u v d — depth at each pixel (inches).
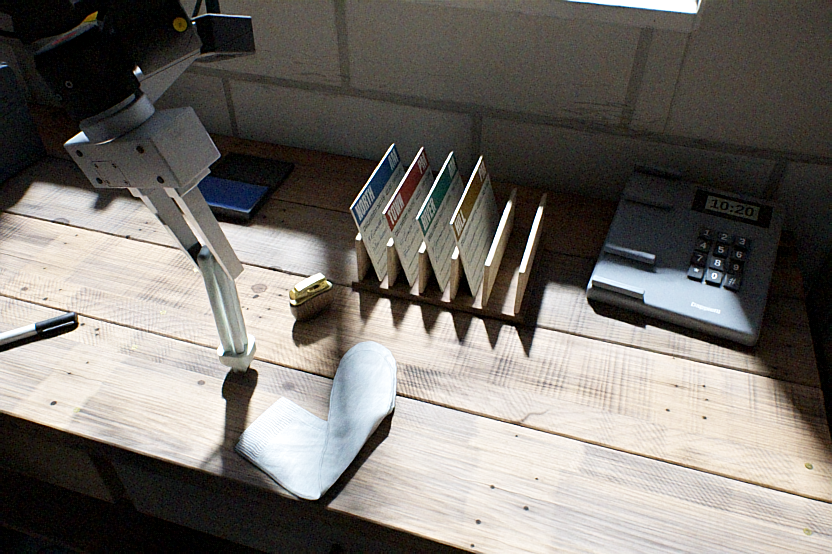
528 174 38.54
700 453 25.05
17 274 32.64
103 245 34.36
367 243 30.51
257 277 32.50
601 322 30.22
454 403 26.79
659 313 30.00
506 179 39.20
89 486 30.78
